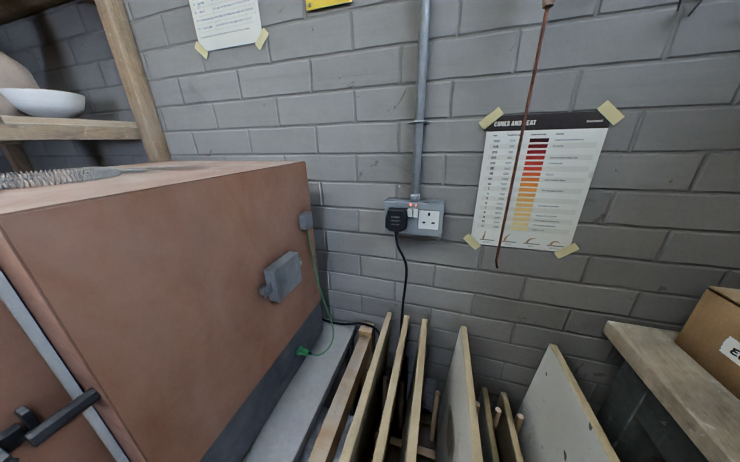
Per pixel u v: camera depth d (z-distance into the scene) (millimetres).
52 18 760
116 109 814
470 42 462
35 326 229
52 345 243
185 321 325
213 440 387
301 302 617
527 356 664
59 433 250
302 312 626
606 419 562
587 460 412
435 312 706
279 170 487
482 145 517
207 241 346
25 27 810
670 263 488
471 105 498
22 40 836
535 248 555
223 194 365
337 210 686
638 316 542
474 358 722
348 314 819
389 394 473
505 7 430
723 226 443
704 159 420
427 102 520
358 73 542
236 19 580
